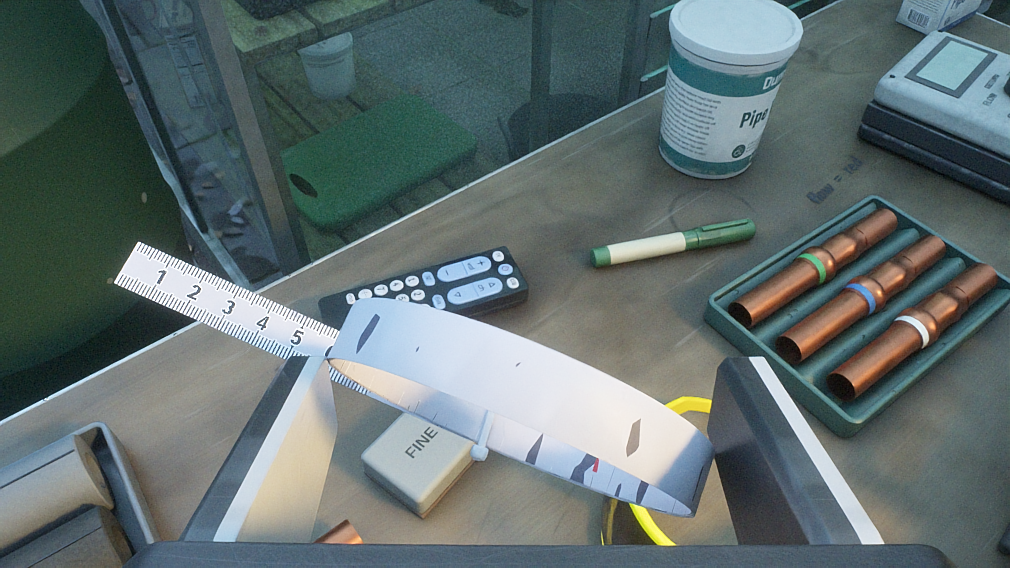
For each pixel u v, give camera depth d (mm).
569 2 2540
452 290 519
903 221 571
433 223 598
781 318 503
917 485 434
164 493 436
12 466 396
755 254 570
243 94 756
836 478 107
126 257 836
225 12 855
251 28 828
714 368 496
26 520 381
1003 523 417
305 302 541
